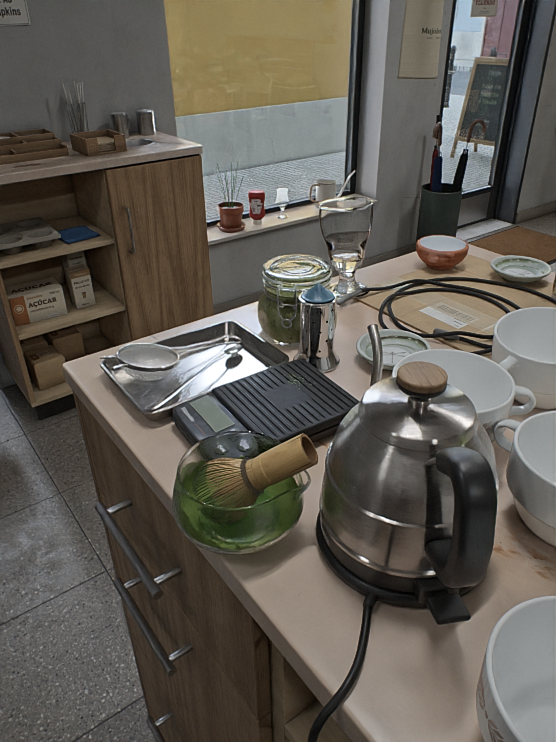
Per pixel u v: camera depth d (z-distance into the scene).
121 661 1.474
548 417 0.545
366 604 0.456
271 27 5.469
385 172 3.364
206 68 5.264
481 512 0.360
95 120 2.317
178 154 2.155
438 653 0.431
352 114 3.278
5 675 1.447
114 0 2.182
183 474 0.536
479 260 1.077
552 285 0.978
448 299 0.937
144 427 0.667
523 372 0.645
